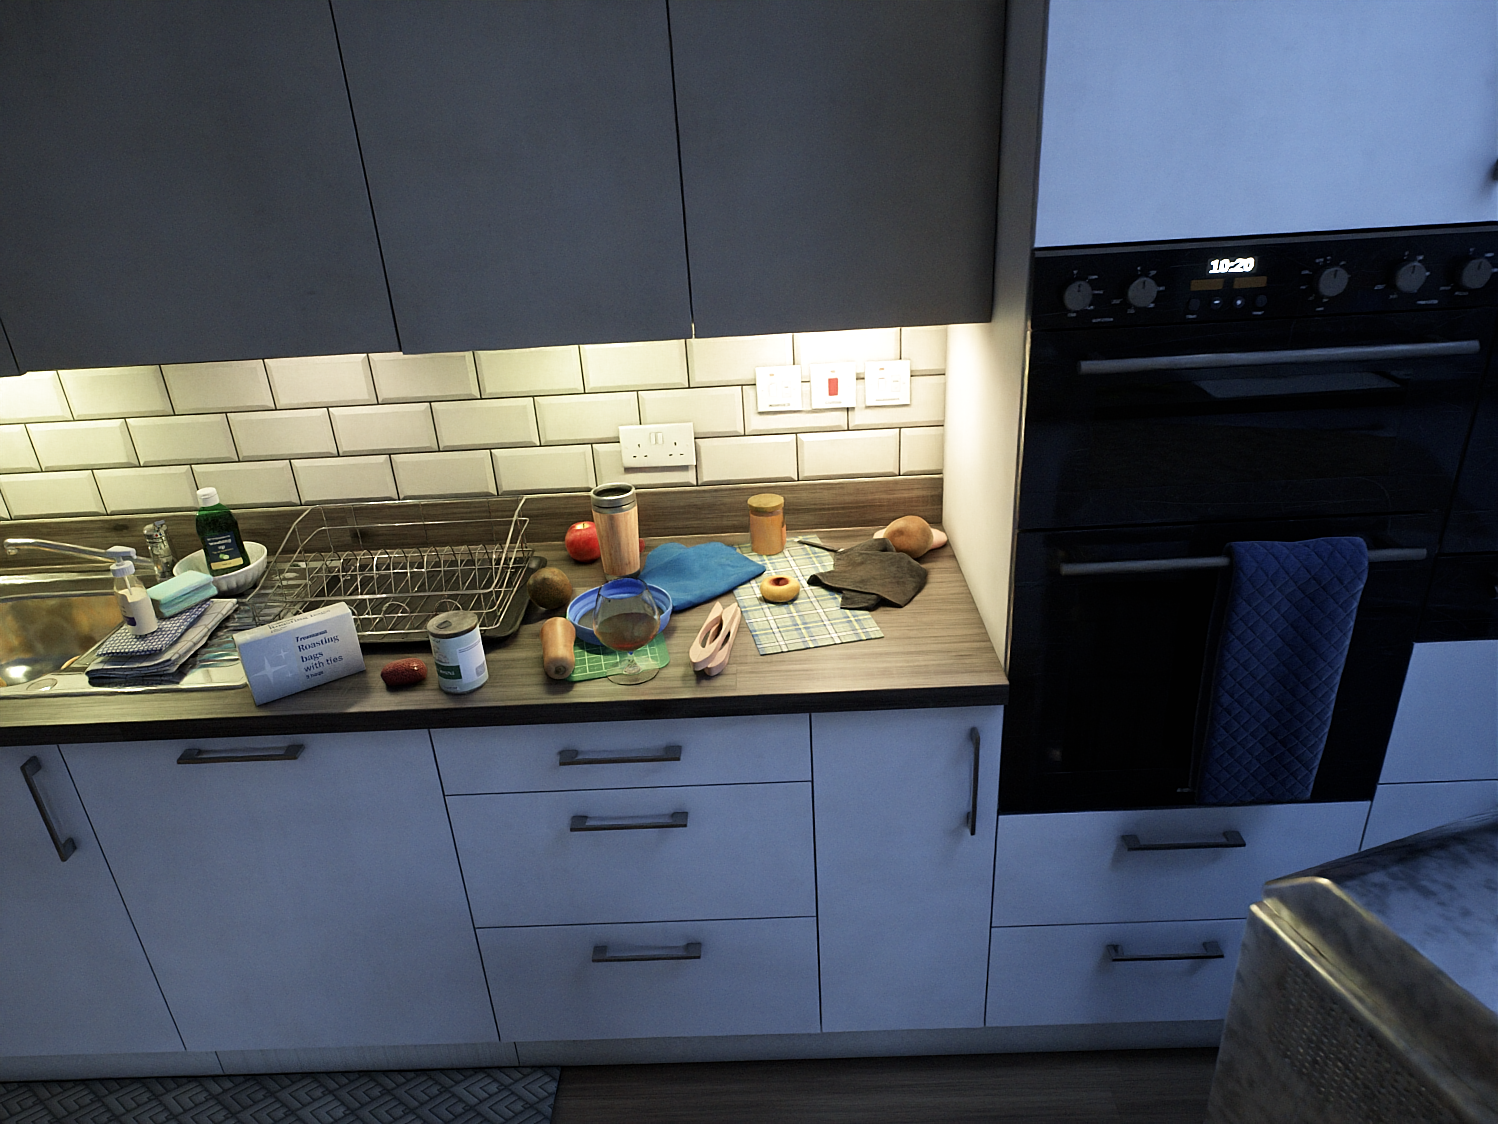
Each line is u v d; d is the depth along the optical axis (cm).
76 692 164.1
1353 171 122.4
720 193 144.3
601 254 148.1
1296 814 164.0
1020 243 132.7
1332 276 125.5
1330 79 118.1
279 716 155.4
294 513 206.9
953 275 148.8
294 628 157.4
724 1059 199.6
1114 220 125.1
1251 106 119.4
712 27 135.3
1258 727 147.6
